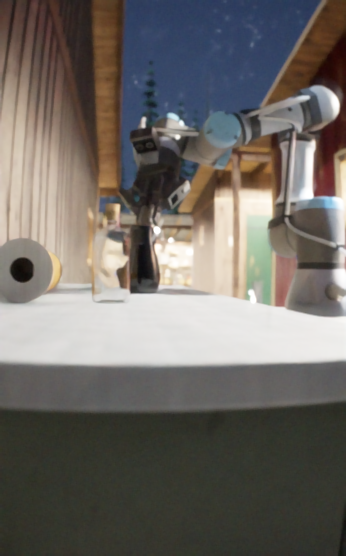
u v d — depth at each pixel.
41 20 1.796
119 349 0.185
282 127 0.811
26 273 0.582
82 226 4.341
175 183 0.771
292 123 0.787
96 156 6.077
